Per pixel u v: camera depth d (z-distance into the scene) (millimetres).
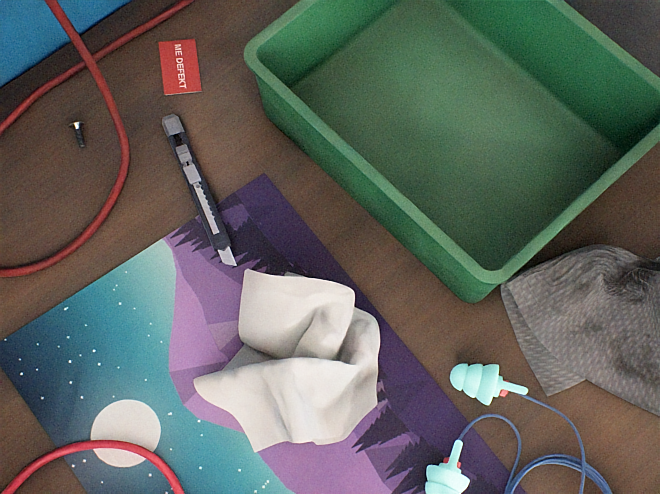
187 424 746
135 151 826
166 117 830
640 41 983
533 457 748
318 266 793
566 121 844
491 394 734
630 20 975
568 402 764
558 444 752
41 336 766
